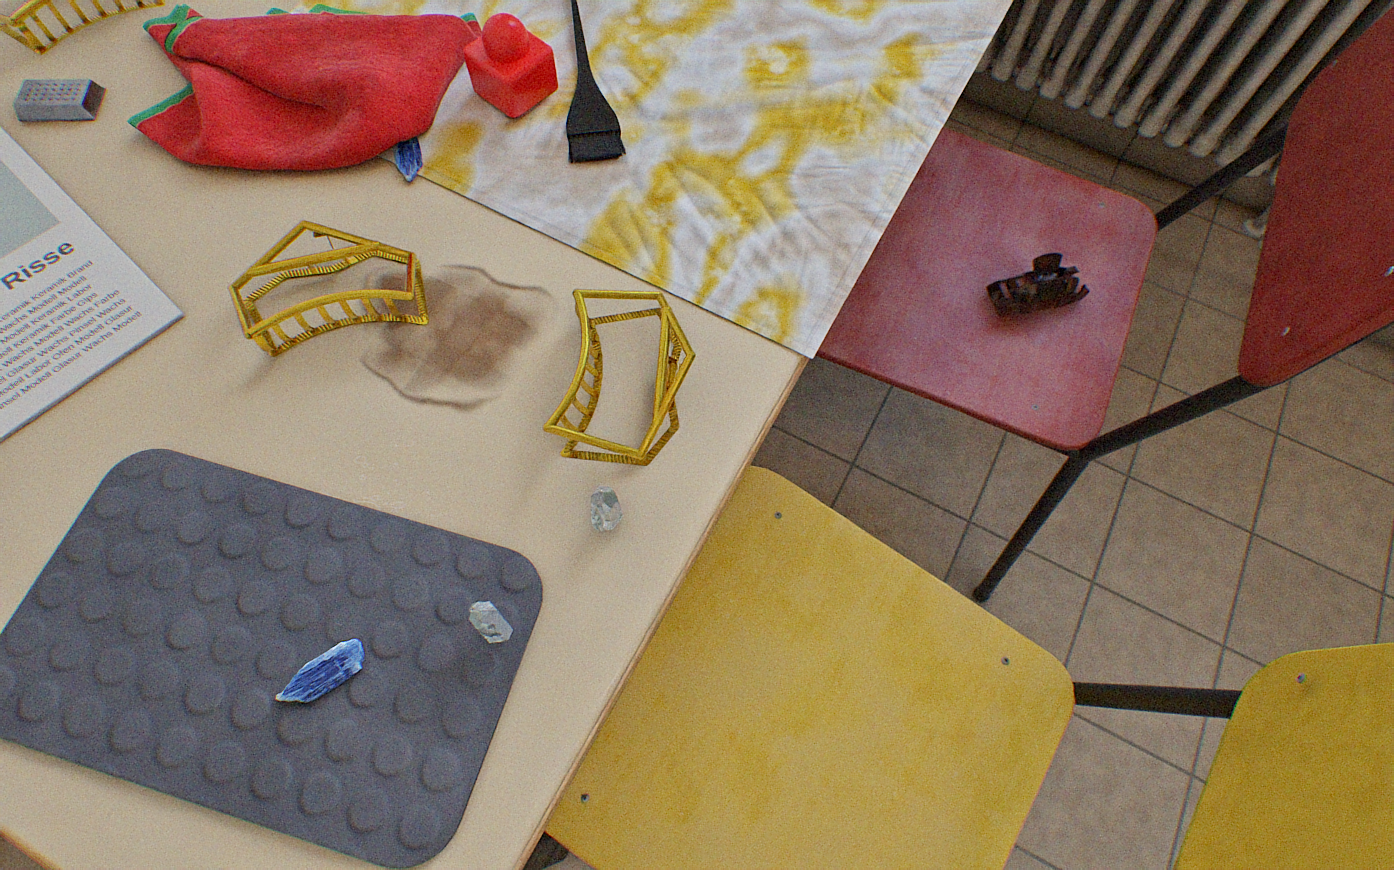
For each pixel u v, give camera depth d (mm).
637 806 654
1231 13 1172
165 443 460
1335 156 662
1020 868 1047
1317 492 1290
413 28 571
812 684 700
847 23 627
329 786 382
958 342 856
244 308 475
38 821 376
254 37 560
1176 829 1072
